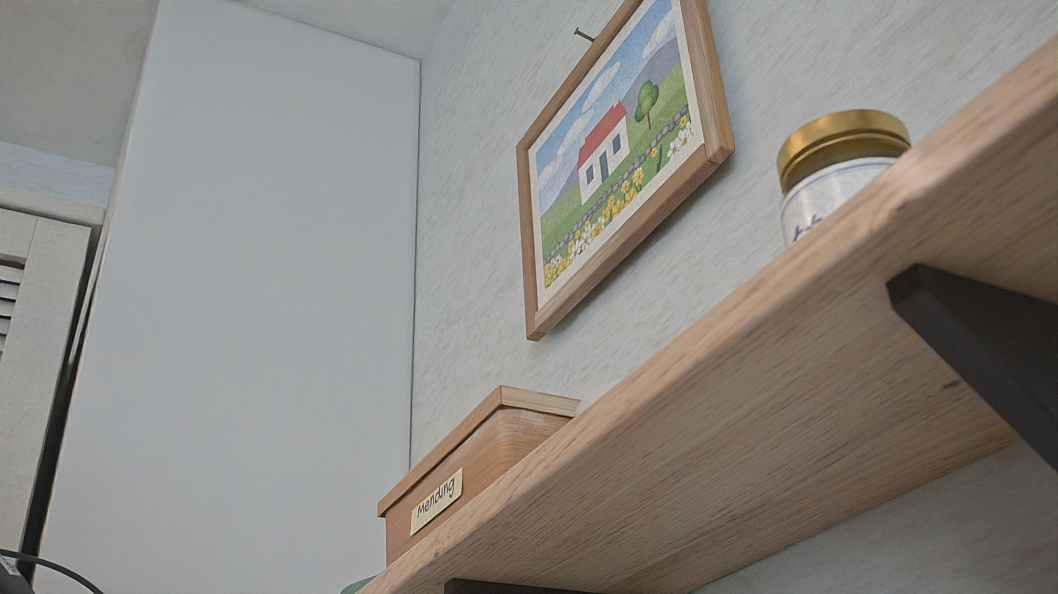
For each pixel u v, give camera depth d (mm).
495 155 1403
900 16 720
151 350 1354
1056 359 406
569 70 1232
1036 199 363
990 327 396
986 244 387
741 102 880
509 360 1214
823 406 508
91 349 1318
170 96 1562
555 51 1285
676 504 623
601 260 987
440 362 1429
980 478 579
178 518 1266
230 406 1367
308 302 1499
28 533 1687
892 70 716
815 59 799
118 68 1842
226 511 1297
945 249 389
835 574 665
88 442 1260
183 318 1397
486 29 1553
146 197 1460
